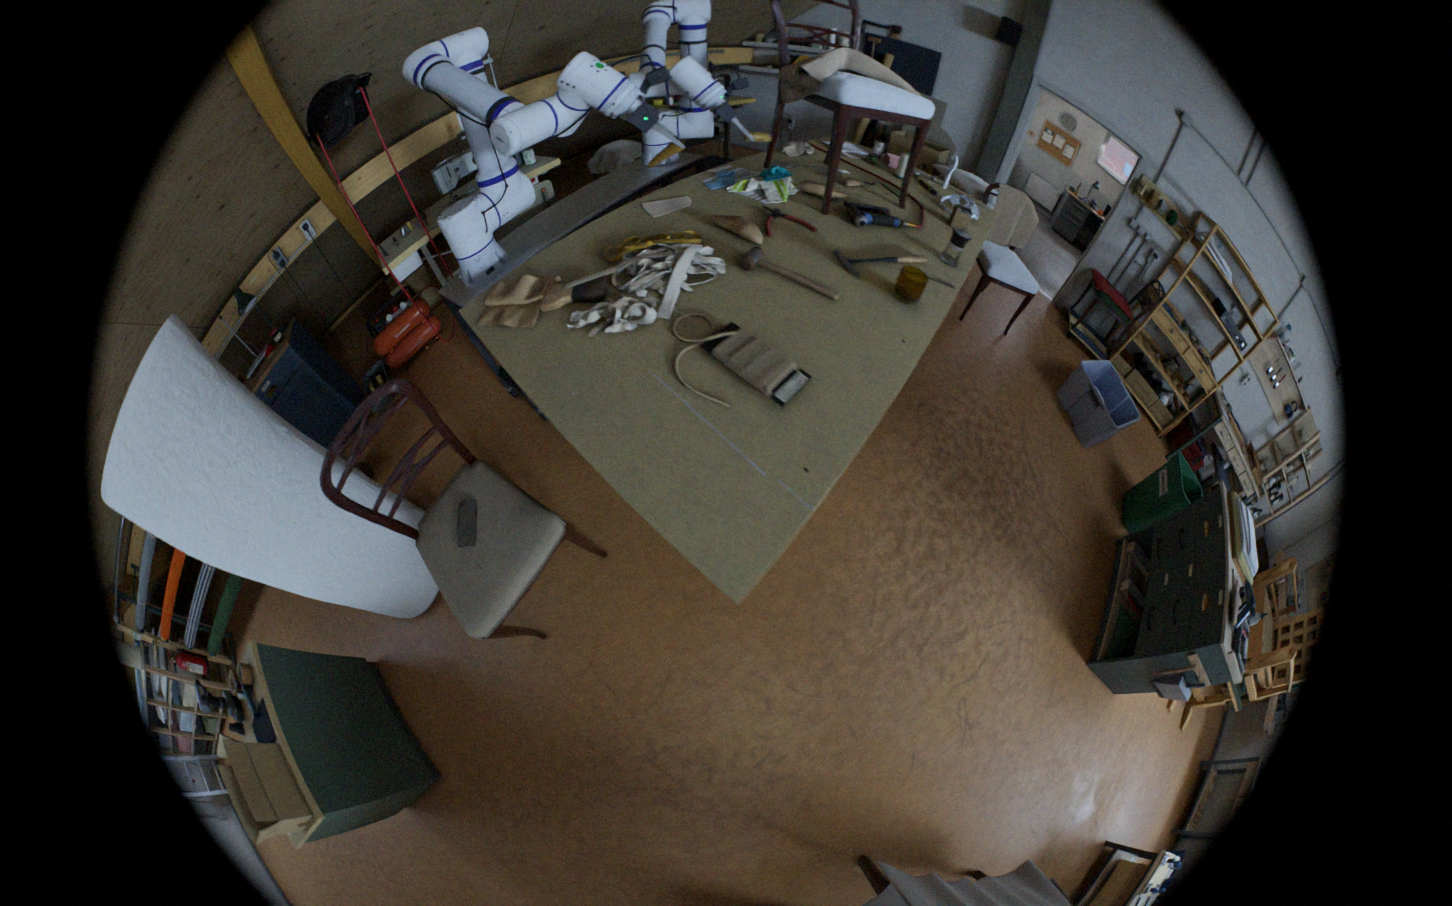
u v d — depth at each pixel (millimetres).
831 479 615
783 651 1182
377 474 1494
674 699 1104
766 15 1578
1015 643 1103
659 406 684
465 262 942
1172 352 1292
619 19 1147
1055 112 2018
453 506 919
